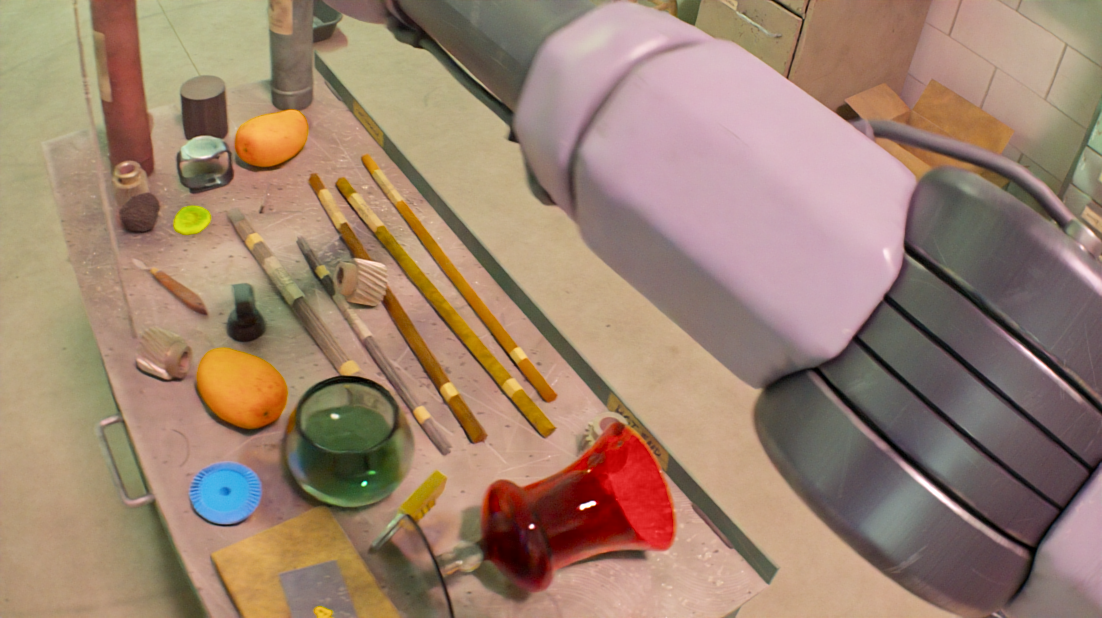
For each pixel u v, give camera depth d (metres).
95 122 2.519
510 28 0.350
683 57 0.286
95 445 1.673
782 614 1.646
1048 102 2.647
